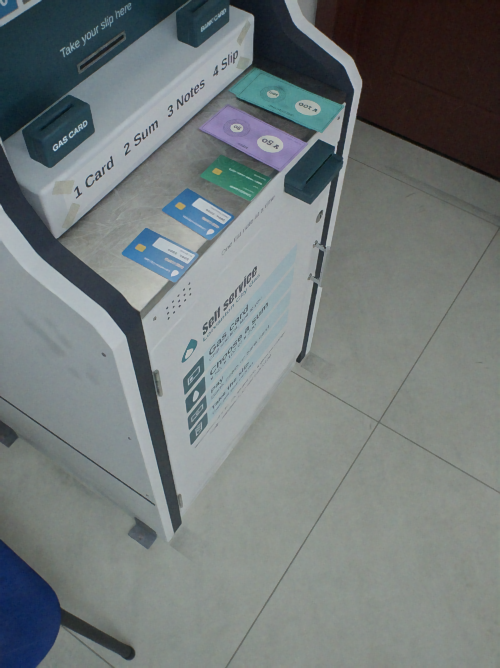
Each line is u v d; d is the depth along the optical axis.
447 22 1.869
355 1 1.924
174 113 0.939
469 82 1.960
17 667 0.944
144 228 0.871
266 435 1.638
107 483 1.385
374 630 1.401
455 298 1.881
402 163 2.175
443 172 2.157
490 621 1.417
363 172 2.147
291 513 1.533
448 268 1.940
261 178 0.925
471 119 2.043
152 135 0.919
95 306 0.770
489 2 1.765
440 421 1.670
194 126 0.982
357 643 1.387
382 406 1.689
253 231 0.980
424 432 1.653
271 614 1.413
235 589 1.439
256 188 0.915
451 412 1.685
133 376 0.869
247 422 1.556
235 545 1.490
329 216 1.293
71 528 1.502
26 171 0.803
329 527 1.518
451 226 2.030
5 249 0.749
